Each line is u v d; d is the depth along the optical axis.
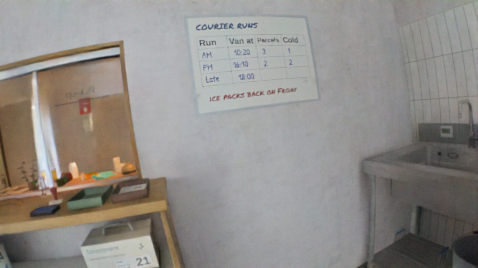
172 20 0.986
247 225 1.141
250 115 1.121
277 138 1.169
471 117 1.007
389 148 1.435
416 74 1.393
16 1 0.738
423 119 1.404
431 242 1.262
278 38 1.140
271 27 1.126
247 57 1.095
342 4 1.274
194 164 1.050
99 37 0.890
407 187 1.056
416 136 1.480
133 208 0.659
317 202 1.264
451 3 1.015
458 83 1.110
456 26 1.032
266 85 1.130
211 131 1.067
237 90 1.088
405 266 1.134
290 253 1.229
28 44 0.783
